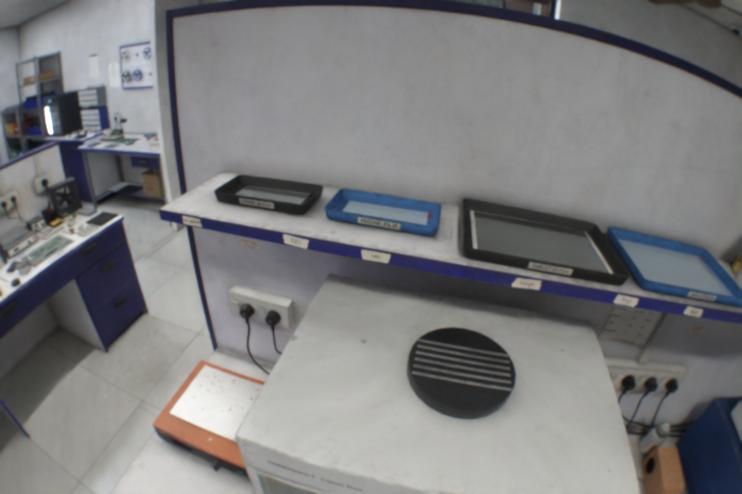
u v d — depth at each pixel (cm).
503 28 52.9
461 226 61.7
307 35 61.6
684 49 198.5
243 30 63.7
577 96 54.5
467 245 55.4
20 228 161.1
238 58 66.7
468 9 52.8
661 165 54.5
